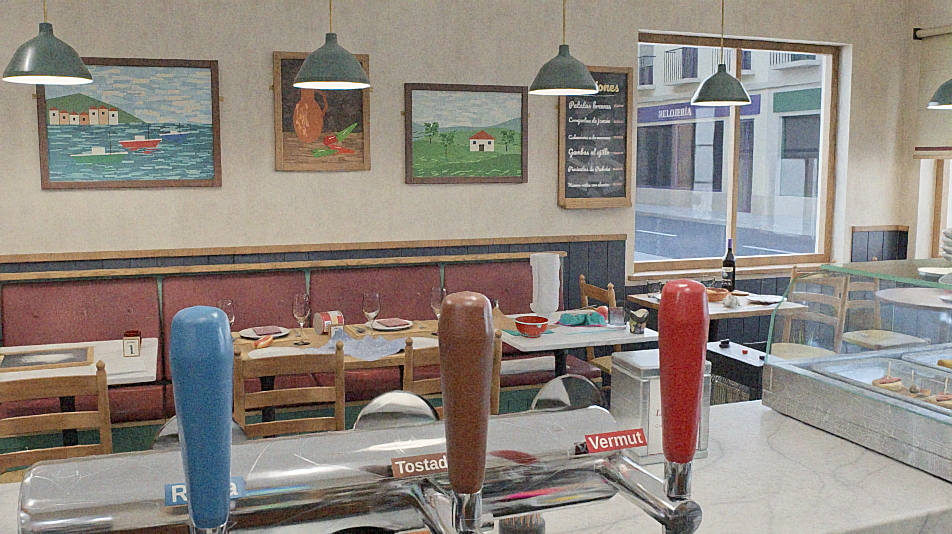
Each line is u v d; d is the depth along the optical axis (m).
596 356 4.755
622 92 4.616
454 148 4.334
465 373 0.492
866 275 1.103
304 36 4.031
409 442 0.612
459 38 4.288
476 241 4.420
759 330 5.114
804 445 1.140
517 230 4.518
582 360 4.729
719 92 4.254
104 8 3.724
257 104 3.996
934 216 5.298
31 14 3.629
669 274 4.826
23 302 3.700
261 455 0.580
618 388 1.115
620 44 4.592
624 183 4.685
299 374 4.100
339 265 4.131
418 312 4.304
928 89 5.099
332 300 4.159
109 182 3.795
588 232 4.661
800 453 1.108
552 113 4.506
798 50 5.117
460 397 0.495
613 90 4.596
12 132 3.659
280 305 4.075
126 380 2.904
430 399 3.928
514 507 0.631
